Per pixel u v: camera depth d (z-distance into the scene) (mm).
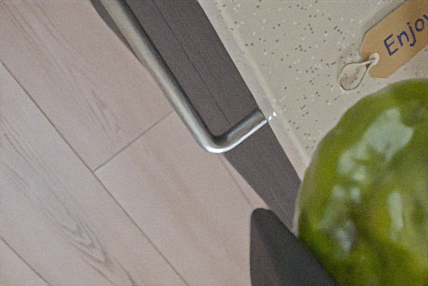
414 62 377
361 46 354
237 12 316
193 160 1499
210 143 452
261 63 334
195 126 441
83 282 1523
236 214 1621
